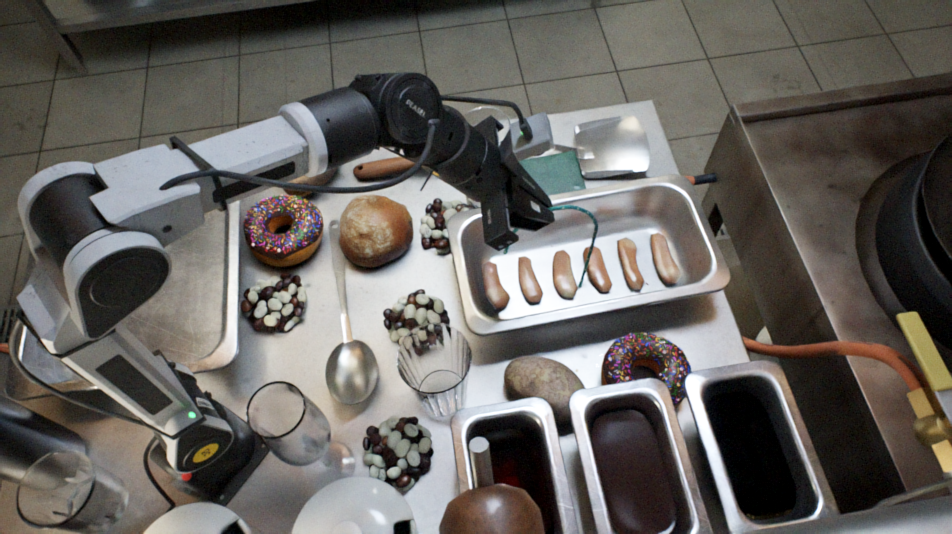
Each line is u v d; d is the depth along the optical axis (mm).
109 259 420
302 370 837
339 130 518
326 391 823
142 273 446
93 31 2306
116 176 447
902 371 630
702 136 2014
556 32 2242
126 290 446
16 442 680
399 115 546
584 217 899
